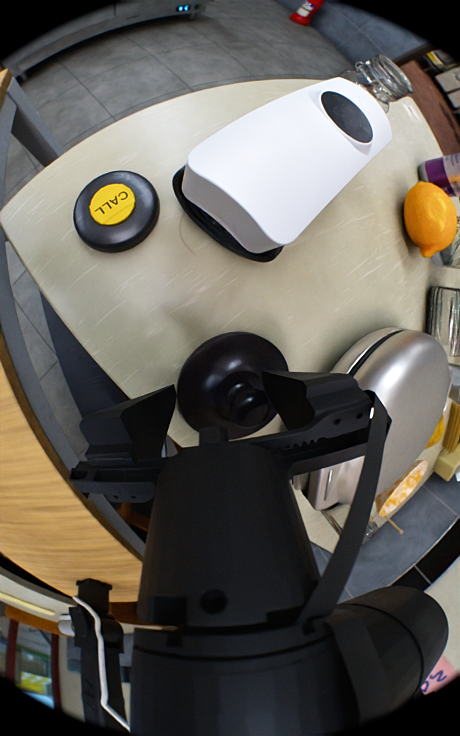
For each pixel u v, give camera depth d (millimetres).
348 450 89
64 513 173
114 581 248
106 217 109
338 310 203
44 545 182
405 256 208
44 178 92
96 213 106
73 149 90
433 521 473
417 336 160
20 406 131
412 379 147
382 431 77
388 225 187
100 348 154
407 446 182
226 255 158
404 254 206
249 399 153
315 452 97
